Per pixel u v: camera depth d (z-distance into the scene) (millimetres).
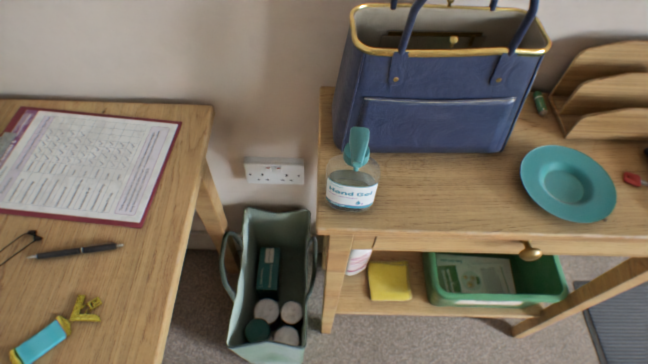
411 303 1132
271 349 1076
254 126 882
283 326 1277
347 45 565
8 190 672
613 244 671
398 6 554
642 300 1352
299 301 1322
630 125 659
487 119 600
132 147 728
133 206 662
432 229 591
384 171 645
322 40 690
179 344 1245
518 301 995
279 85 779
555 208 598
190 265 1385
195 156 726
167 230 645
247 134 905
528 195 628
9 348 543
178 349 1237
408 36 478
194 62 735
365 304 1127
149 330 561
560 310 1034
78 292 587
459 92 561
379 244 687
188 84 780
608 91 660
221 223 1061
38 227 642
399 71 527
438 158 662
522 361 1243
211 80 771
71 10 649
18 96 816
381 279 1160
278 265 1262
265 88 786
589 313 1327
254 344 949
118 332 558
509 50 504
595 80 643
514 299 984
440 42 605
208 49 710
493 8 555
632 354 1257
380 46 610
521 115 720
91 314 566
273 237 1261
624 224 604
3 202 659
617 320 1314
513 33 591
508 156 668
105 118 763
